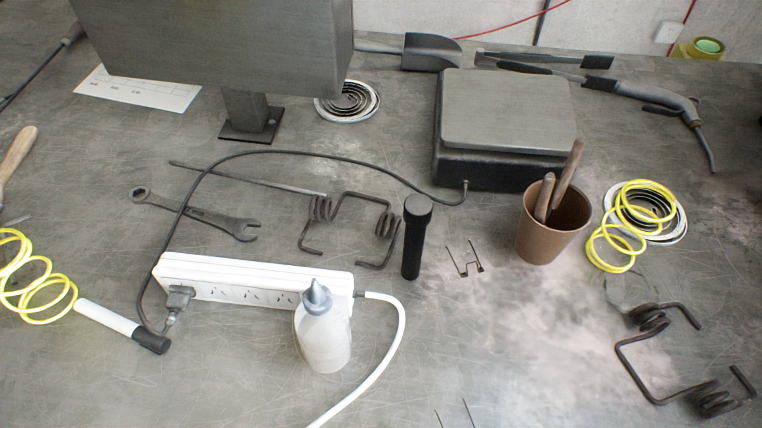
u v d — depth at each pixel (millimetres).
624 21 2157
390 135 807
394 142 798
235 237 674
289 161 768
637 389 560
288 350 580
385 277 643
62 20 991
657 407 548
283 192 729
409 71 913
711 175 763
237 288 578
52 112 826
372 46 906
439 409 542
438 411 541
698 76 913
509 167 683
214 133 803
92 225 687
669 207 720
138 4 597
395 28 2332
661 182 752
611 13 2136
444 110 697
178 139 793
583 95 877
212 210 706
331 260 657
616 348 582
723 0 2036
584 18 2169
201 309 611
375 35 983
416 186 740
